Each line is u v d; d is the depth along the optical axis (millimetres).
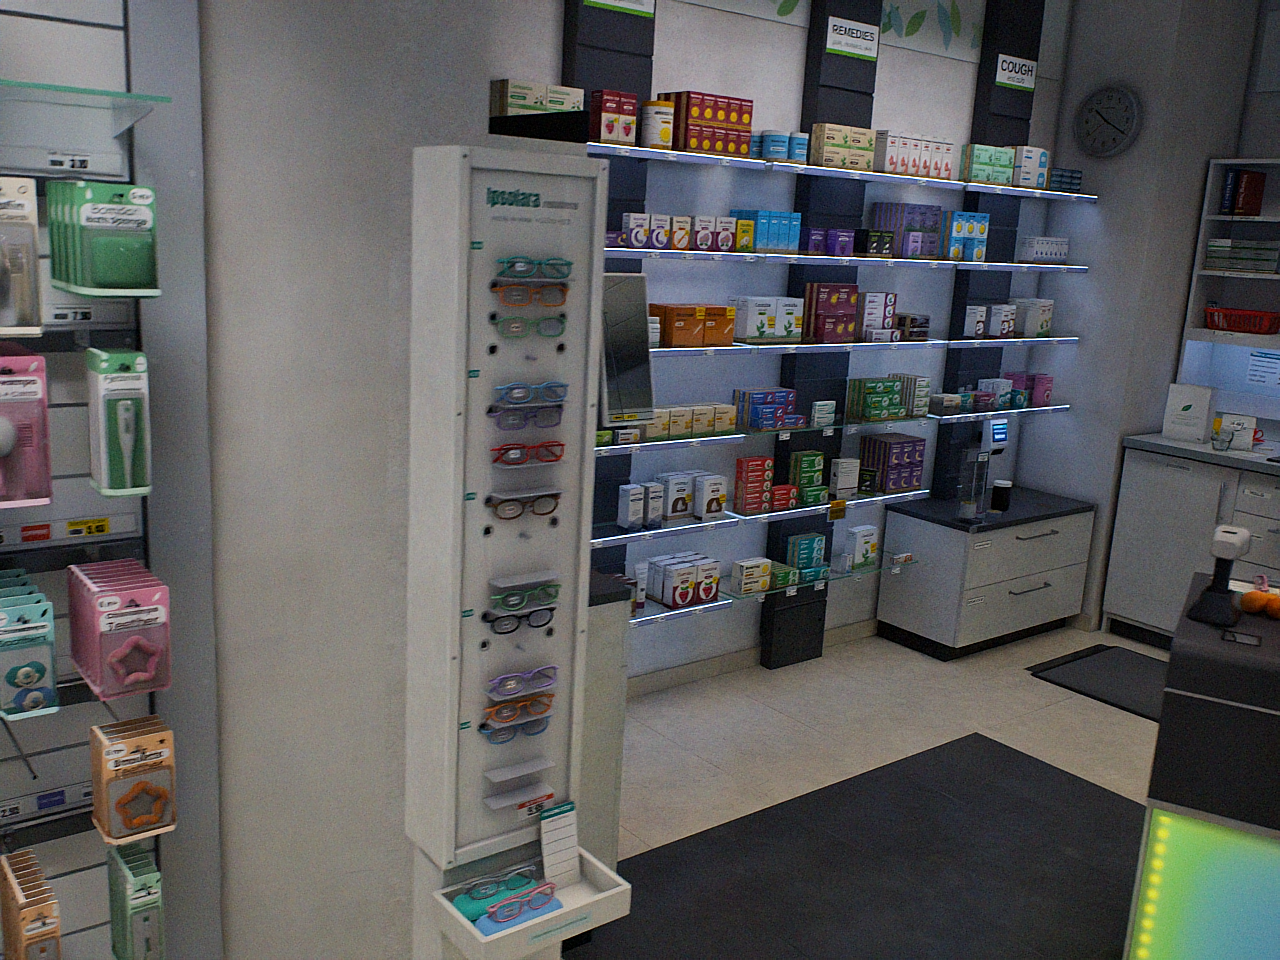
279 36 1915
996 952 2914
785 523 4588
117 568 1782
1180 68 4898
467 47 2123
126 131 1776
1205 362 5464
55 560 1804
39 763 1886
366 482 2175
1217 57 5060
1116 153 5064
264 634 2112
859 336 4512
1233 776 2205
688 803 3582
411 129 2089
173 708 1969
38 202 1722
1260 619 2397
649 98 3779
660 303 3966
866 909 3069
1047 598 5196
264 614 2104
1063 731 4270
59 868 1940
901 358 4942
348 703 2247
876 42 4351
